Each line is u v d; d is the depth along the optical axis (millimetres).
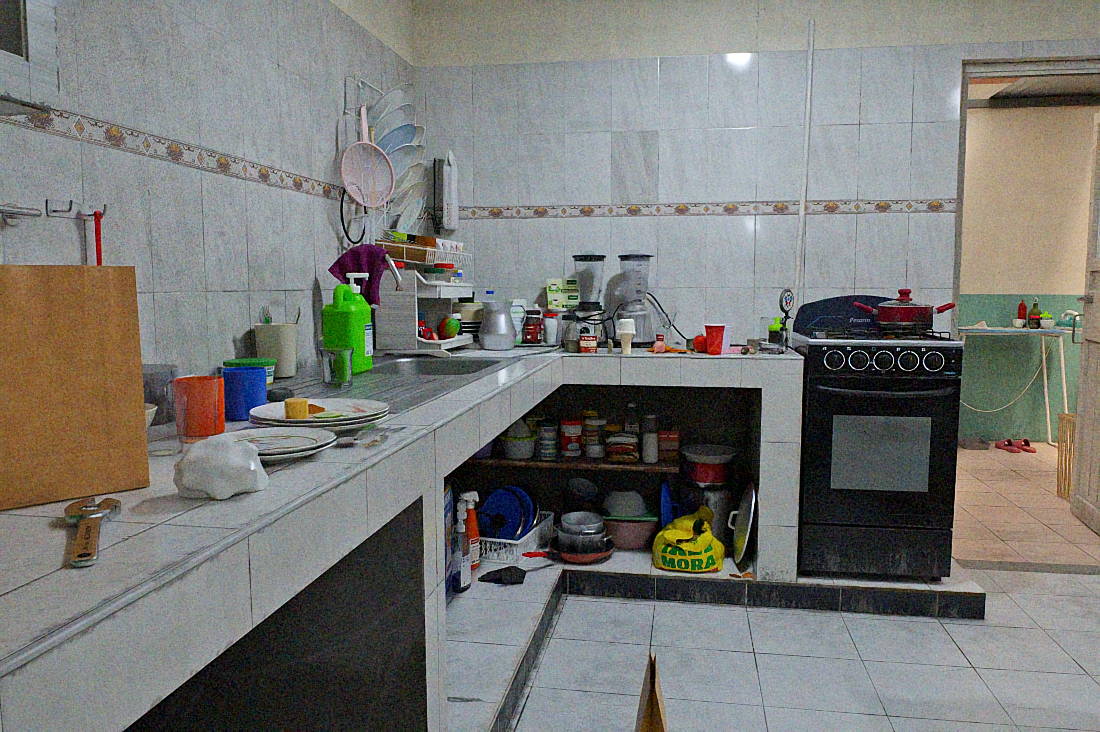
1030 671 2389
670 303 3368
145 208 1746
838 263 3235
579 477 3511
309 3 2479
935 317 3190
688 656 2510
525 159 3415
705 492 3187
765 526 2863
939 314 3186
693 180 3302
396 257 2894
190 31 1889
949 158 3122
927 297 3188
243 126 2126
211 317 1999
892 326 2973
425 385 2023
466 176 3462
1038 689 2281
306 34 2464
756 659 2487
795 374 2793
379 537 1417
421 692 1433
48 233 1478
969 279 5849
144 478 1003
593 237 3397
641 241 3364
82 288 942
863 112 3161
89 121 1574
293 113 2394
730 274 3313
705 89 3258
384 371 2597
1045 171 5687
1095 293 3792
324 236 2615
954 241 3149
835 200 3213
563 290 3356
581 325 3246
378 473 1189
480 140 3441
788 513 2845
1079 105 5562
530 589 2813
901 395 2727
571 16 3322
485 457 3341
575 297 3358
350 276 2274
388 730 1452
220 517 877
